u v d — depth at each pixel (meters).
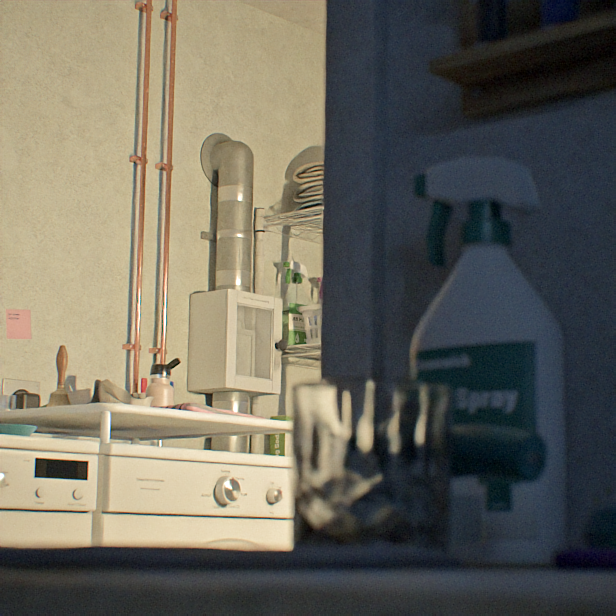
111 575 0.420
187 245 4.172
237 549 0.563
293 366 4.455
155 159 4.112
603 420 0.952
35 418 3.163
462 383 0.916
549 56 0.977
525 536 0.879
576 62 0.985
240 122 4.387
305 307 4.252
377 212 1.096
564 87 0.989
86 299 3.876
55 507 2.661
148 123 4.106
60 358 3.157
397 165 1.101
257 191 4.413
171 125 4.112
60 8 3.909
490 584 0.380
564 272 0.988
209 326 4.084
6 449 2.594
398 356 1.076
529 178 0.945
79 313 3.854
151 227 4.075
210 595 0.368
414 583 0.377
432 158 1.079
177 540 2.890
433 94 1.087
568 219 0.991
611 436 0.947
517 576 0.504
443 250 0.983
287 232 4.495
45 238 3.794
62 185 3.854
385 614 0.330
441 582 0.394
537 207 0.941
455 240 1.055
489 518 0.890
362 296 1.086
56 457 2.673
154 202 4.093
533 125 1.022
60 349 3.165
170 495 2.872
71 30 3.930
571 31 0.937
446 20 1.088
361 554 0.593
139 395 3.169
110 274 3.947
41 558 0.518
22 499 2.608
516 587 0.353
